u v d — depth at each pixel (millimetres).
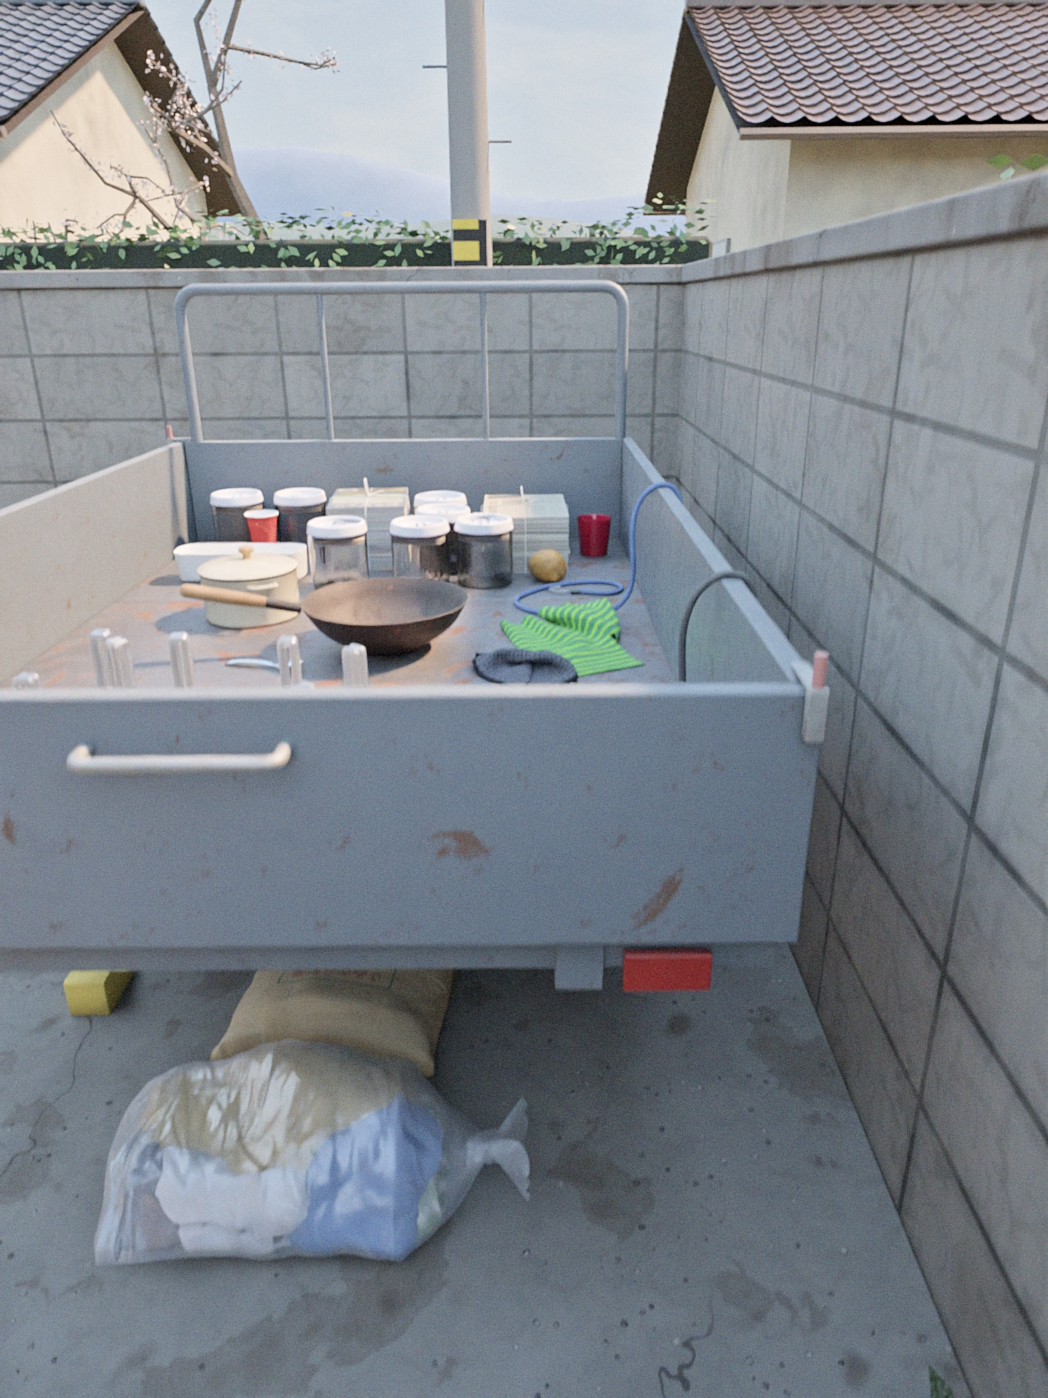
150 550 2265
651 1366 1119
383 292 2353
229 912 942
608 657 1704
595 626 1799
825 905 1614
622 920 947
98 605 1991
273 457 2496
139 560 2201
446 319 3057
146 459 2246
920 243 1165
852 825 1474
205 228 8620
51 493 1808
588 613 1828
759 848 916
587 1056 1581
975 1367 1075
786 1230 1281
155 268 7279
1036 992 938
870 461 1383
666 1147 1409
